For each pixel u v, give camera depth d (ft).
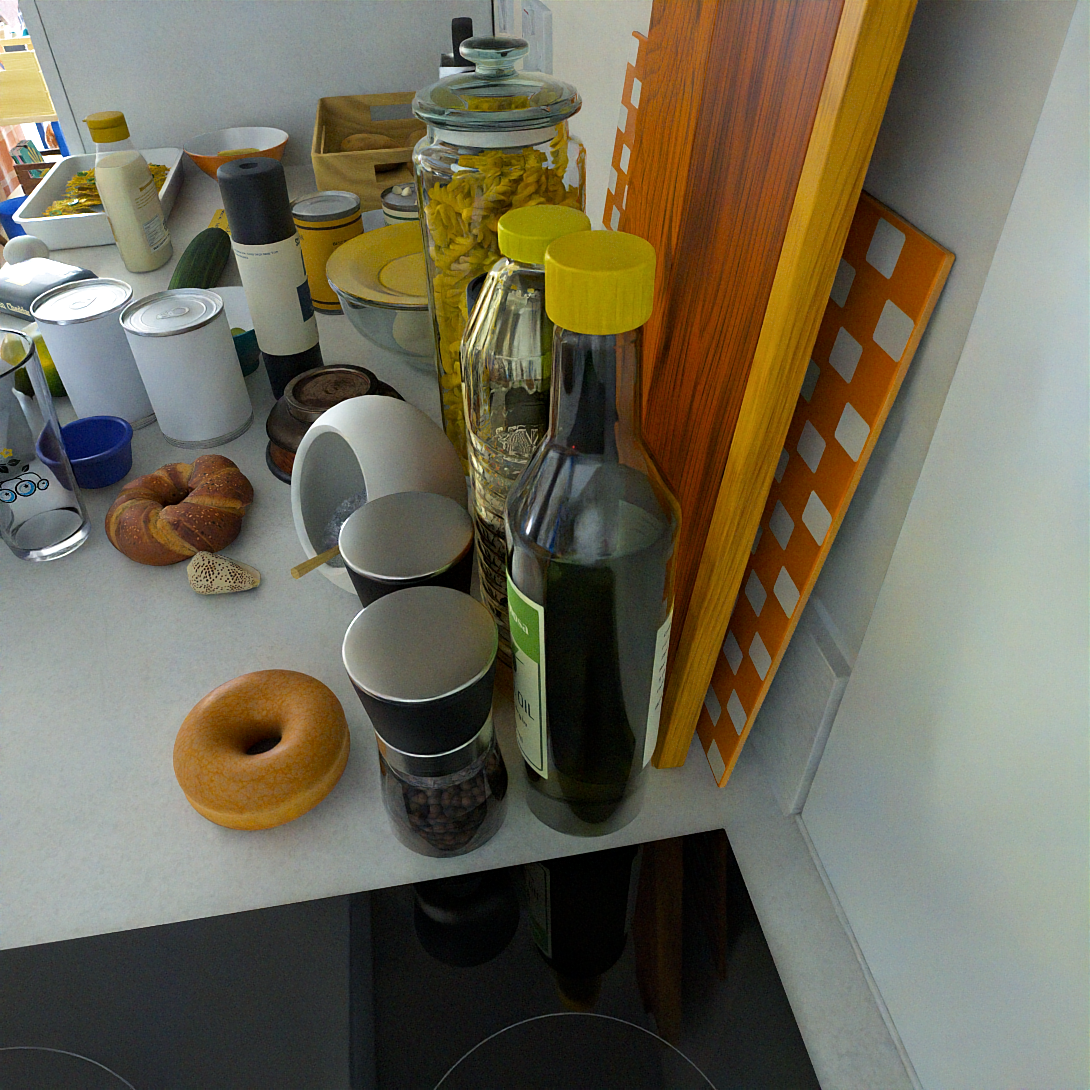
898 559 1.039
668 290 1.320
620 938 1.296
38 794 1.519
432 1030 1.199
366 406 1.728
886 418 1.014
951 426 0.898
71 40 3.776
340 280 2.456
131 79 3.922
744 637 1.387
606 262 0.846
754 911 1.325
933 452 0.937
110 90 3.935
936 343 0.944
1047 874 0.831
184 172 4.231
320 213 2.785
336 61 4.033
